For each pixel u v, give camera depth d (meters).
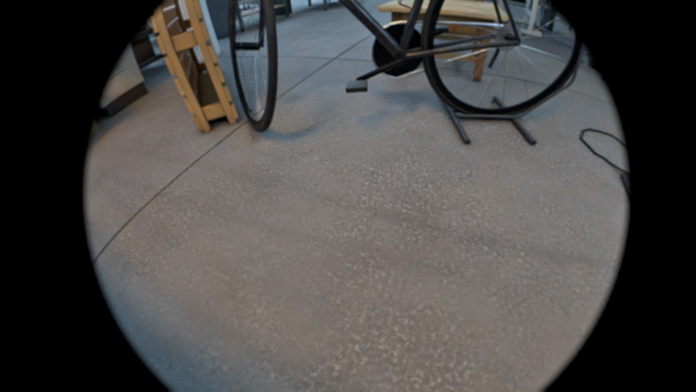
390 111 1.079
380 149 0.877
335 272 0.549
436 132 0.941
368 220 0.650
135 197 0.761
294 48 2.001
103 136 1.151
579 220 0.607
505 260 0.544
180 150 0.951
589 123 0.981
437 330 0.450
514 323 0.444
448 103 0.954
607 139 0.889
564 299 0.463
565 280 0.493
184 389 0.373
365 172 0.790
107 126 1.244
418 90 1.232
